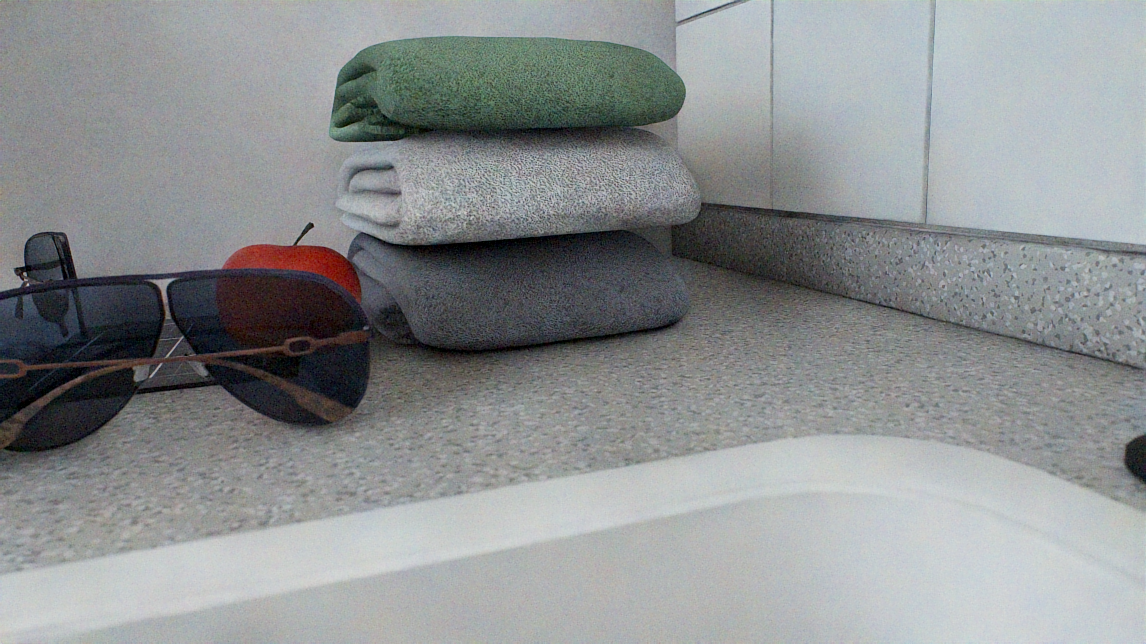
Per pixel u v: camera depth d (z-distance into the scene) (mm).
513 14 652
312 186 627
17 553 213
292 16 601
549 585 203
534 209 389
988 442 259
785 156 557
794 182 551
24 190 567
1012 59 377
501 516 206
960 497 210
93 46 565
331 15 609
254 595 181
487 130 415
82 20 560
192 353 423
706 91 652
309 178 625
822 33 506
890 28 449
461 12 639
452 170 380
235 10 588
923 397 306
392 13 623
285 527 205
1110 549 178
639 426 288
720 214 637
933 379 328
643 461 256
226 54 592
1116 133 334
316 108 618
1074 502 199
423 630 194
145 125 583
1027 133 374
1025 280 375
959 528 207
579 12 668
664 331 435
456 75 376
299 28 604
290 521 225
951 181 420
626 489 219
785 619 225
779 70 553
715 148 648
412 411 317
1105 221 343
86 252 586
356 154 485
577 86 395
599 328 414
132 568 188
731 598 220
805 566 224
